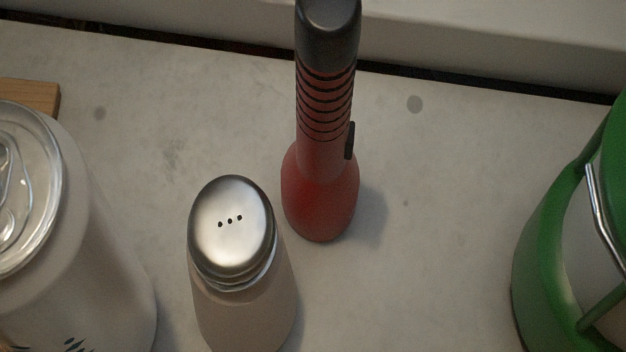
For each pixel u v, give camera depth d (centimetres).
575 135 45.8
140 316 37.6
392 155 45.3
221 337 37.9
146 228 43.8
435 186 44.7
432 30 44.0
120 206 44.2
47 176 27.3
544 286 36.3
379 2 43.8
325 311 42.4
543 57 44.7
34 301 27.1
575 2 43.9
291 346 41.8
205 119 45.9
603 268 31.9
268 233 32.4
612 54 43.6
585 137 45.7
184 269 43.1
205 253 32.0
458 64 46.5
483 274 43.1
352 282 42.9
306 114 34.0
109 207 32.4
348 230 43.8
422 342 41.9
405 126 45.9
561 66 45.2
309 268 43.1
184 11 45.9
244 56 47.3
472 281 43.0
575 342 35.4
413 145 45.5
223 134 45.6
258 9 44.7
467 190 44.7
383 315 42.4
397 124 45.9
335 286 42.8
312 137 35.4
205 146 45.4
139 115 46.0
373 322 42.2
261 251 32.1
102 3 46.4
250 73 46.9
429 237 43.8
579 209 34.0
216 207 32.6
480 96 46.5
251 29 46.5
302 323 42.2
